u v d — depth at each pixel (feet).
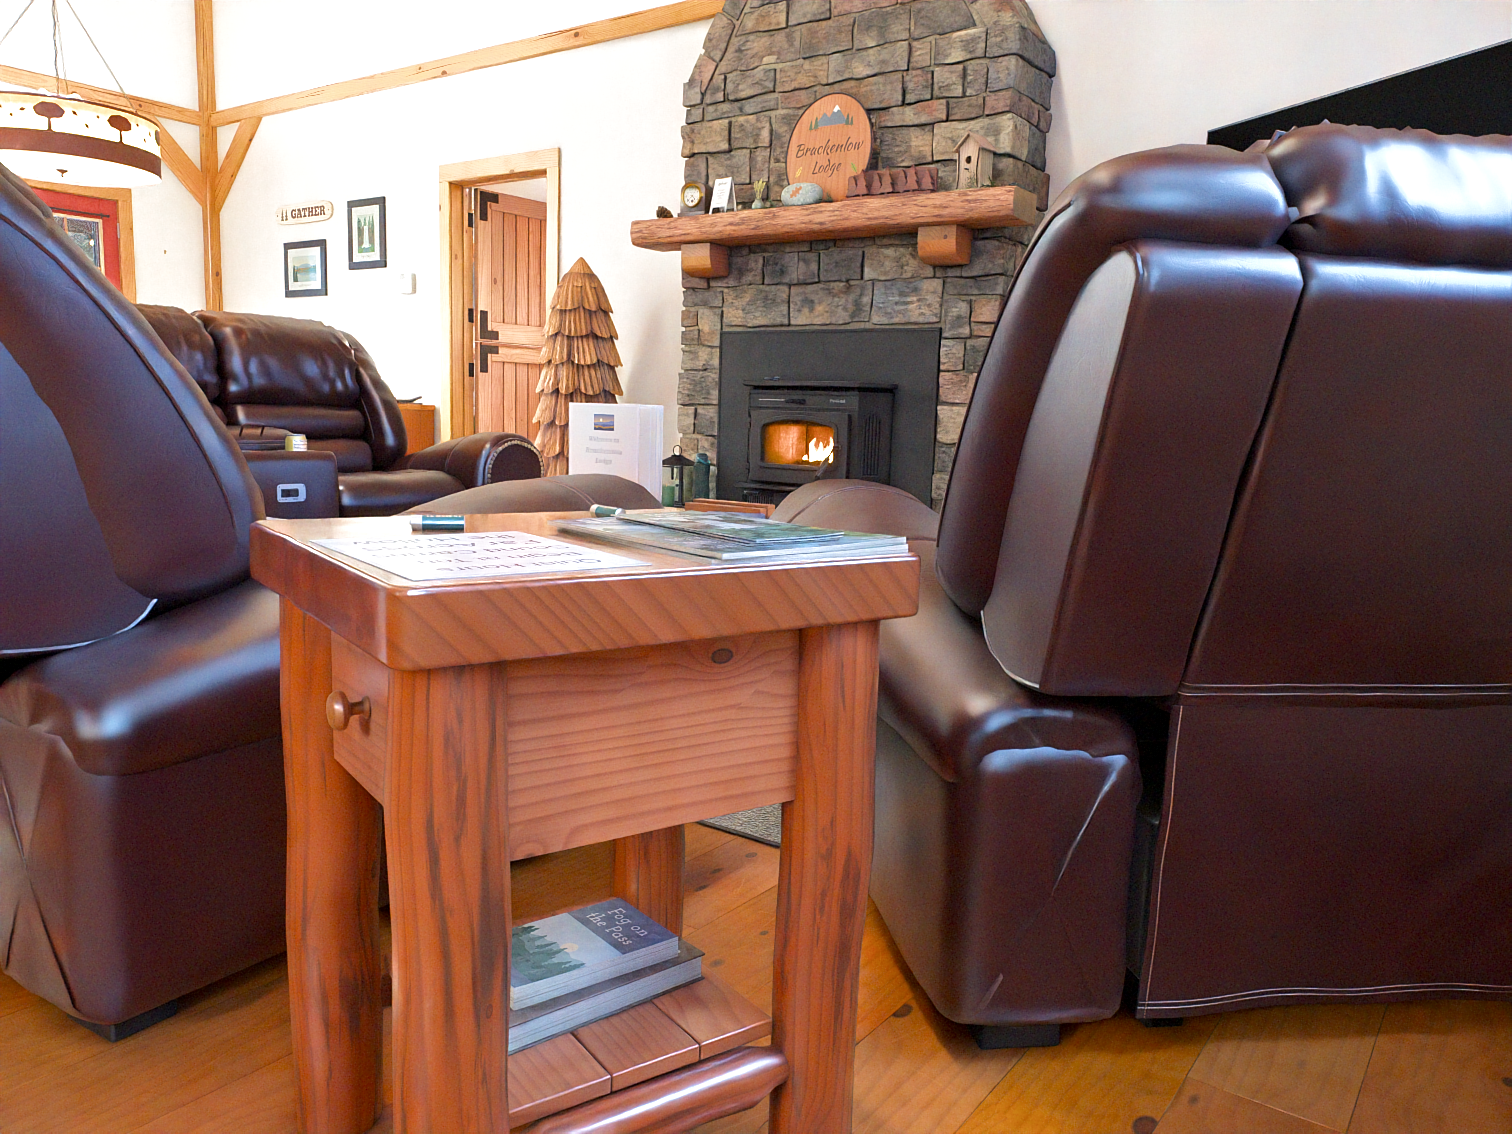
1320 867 4.265
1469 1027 4.644
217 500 4.460
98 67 25.442
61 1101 3.866
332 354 14.089
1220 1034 4.530
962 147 14.443
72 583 4.127
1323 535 3.735
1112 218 3.338
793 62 16.389
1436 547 3.808
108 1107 3.842
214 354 12.902
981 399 4.219
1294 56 13.683
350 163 24.562
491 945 2.713
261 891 4.446
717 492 17.895
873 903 5.634
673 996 3.587
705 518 3.591
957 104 14.968
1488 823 4.327
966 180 14.444
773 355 17.019
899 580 3.238
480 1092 2.750
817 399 16.064
